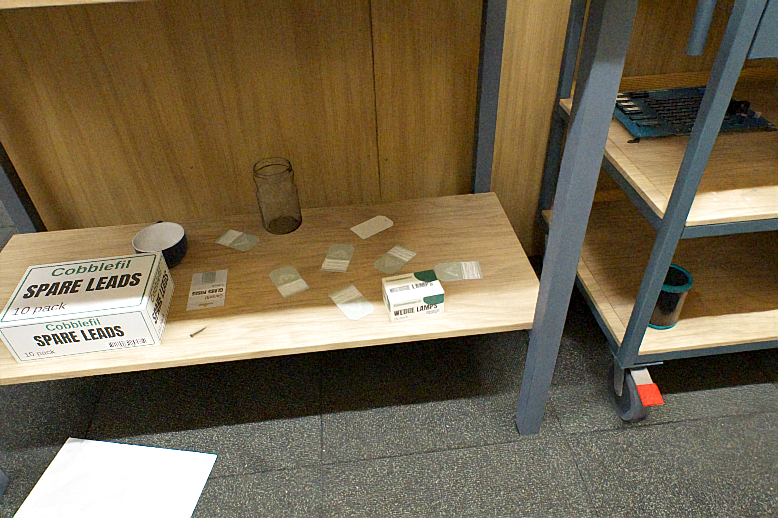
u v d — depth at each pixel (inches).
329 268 44.07
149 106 46.88
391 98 48.88
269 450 44.15
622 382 43.60
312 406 47.37
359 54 46.18
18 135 47.14
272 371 50.57
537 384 40.38
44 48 43.12
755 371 48.75
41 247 47.73
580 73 27.04
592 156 28.74
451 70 47.92
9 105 45.51
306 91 47.62
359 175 53.34
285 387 49.08
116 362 37.03
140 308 35.95
